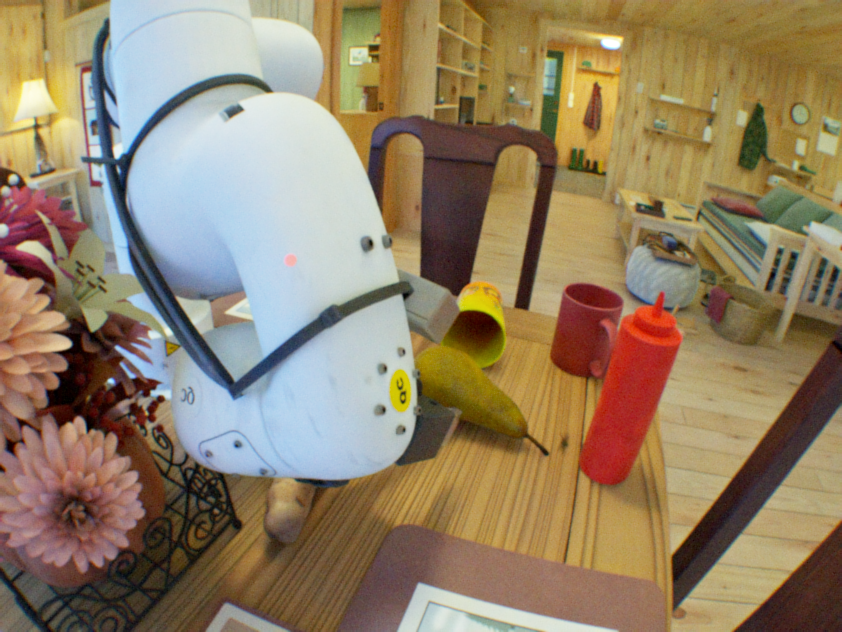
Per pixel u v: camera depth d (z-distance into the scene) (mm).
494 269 2984
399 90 3158
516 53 4792
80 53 2418
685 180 4773
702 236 3700
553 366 592
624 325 358
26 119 2549
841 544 214
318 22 1975
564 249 3452
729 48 3878
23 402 157
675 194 4895
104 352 261
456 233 1028
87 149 2738
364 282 179
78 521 160
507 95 5065
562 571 322
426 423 279
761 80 3887
